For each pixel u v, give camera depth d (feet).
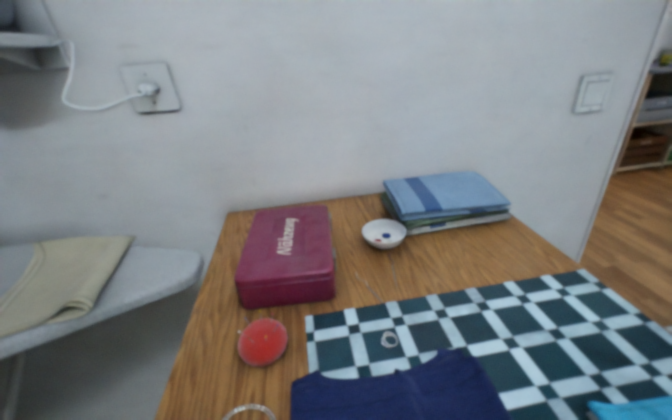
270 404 1.155
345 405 1.101
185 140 2.264
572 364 1.206
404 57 2.242
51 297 1.751
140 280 1.855
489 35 2.265
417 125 2.487
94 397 3.275
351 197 2.647
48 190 2.272
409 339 1.355
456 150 2.640
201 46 2.019
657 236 6.665
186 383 1.252
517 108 2.554
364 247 1.994
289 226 1.889
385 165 2.600
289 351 1.351
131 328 2.947
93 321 1.670
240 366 1.303
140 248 2.167
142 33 1.940
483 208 2.074
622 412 1.016
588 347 1.264
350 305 1.563
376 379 1.187
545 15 2.263
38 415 3.266
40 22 1.820
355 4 2.048
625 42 2.446
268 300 1.548
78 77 1.991
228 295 1.686
